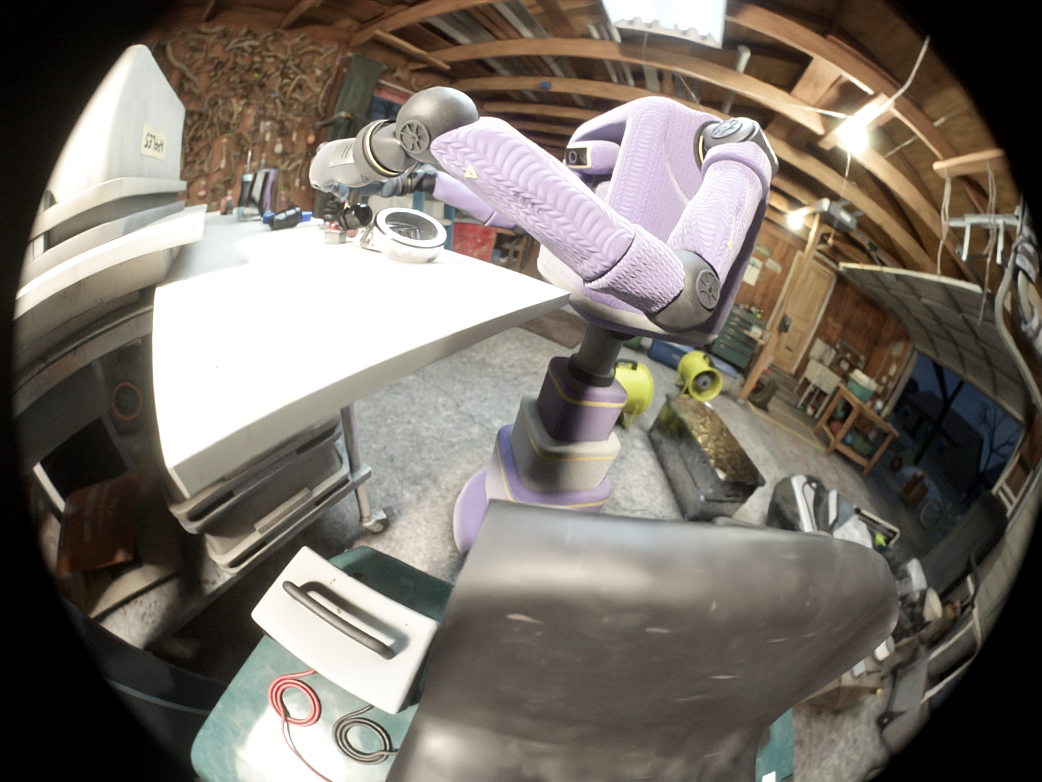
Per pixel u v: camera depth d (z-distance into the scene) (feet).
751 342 13.355
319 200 6.128
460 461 4.663
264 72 2.476
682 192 1.289
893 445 10.500
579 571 0.383
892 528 3.008
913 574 1.436
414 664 0.643
